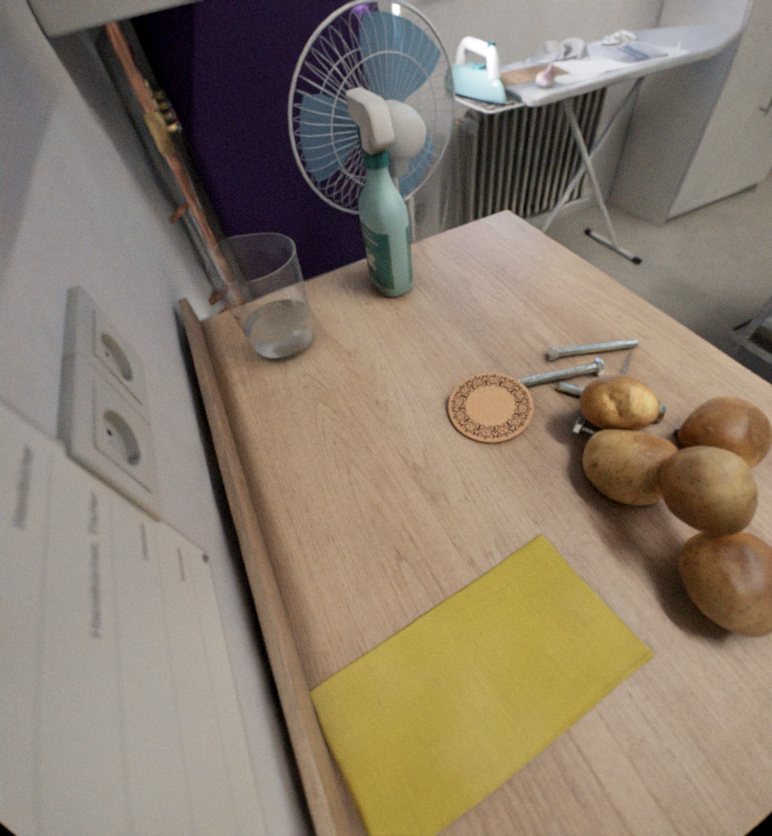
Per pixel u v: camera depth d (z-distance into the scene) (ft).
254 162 3.984
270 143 3.928
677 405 1.579
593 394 1.380
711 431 1.300
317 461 1.617
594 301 1.997
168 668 0.672
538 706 1.054
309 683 1.157
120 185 2.201
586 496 1.401
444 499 1.458
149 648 0.647
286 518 1.483
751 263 6.451
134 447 0.911
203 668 0.783
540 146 6.399
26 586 0.472
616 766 0.970
